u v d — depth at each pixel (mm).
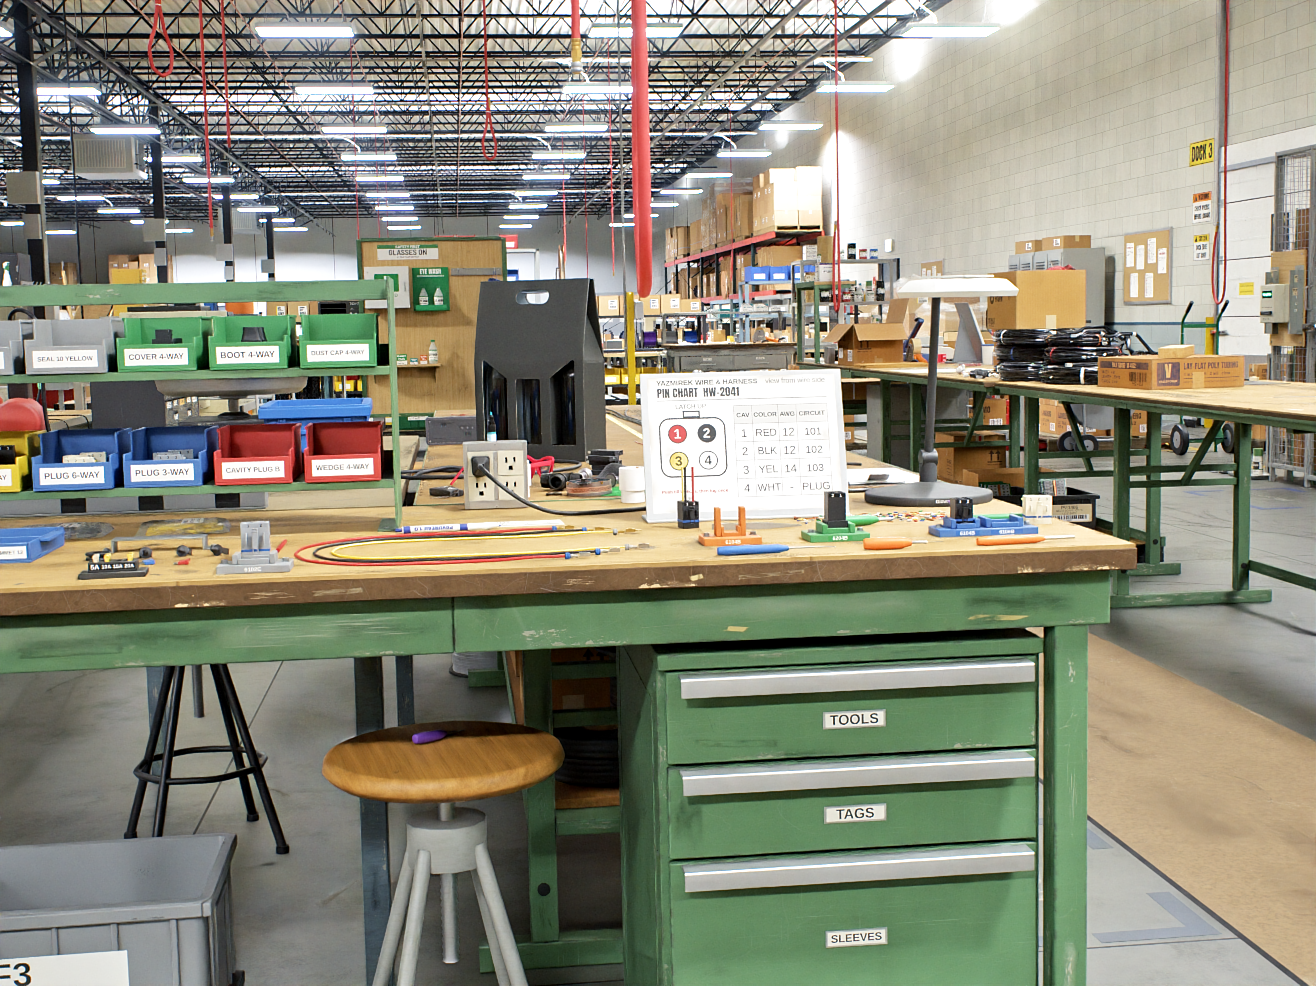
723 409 2423
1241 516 6577
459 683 5425
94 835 3870
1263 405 4952
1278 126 15150
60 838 3853
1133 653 5675
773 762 2092
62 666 1948
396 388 2442
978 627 2082
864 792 2106
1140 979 2907
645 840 2268
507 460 2597
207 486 2300
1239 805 3897
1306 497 10232
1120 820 3800
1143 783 4093
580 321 3437
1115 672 5359
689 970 2101
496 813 3972
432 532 2327
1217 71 16309
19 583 1928
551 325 3468
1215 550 8062
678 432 2410
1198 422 16757
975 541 2115
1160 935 3108
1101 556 2056
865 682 2057
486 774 2111
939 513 2387
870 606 2062
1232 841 3634
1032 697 2121
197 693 3728
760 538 2127
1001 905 2145
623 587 1986
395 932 2309
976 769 2086
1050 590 2089
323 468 2312
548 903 2997
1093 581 2095
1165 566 7352
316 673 5632
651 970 2247
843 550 2059
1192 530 8812
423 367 13852
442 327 13839
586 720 2983
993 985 2154
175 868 2433
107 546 2250
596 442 3488
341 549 2169
